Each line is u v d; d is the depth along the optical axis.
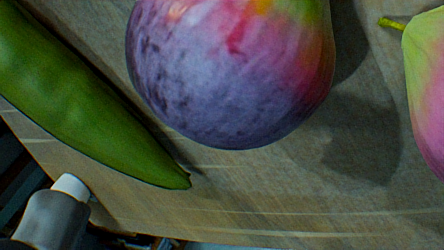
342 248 0.200
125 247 1.803
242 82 0.089
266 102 0.092
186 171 0.197
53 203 0.076
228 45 0.088
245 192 0.193
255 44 0.090
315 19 0.102
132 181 0.219
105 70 0.175
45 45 0.153
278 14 0.094
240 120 0.092
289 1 0.097
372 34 0.134
